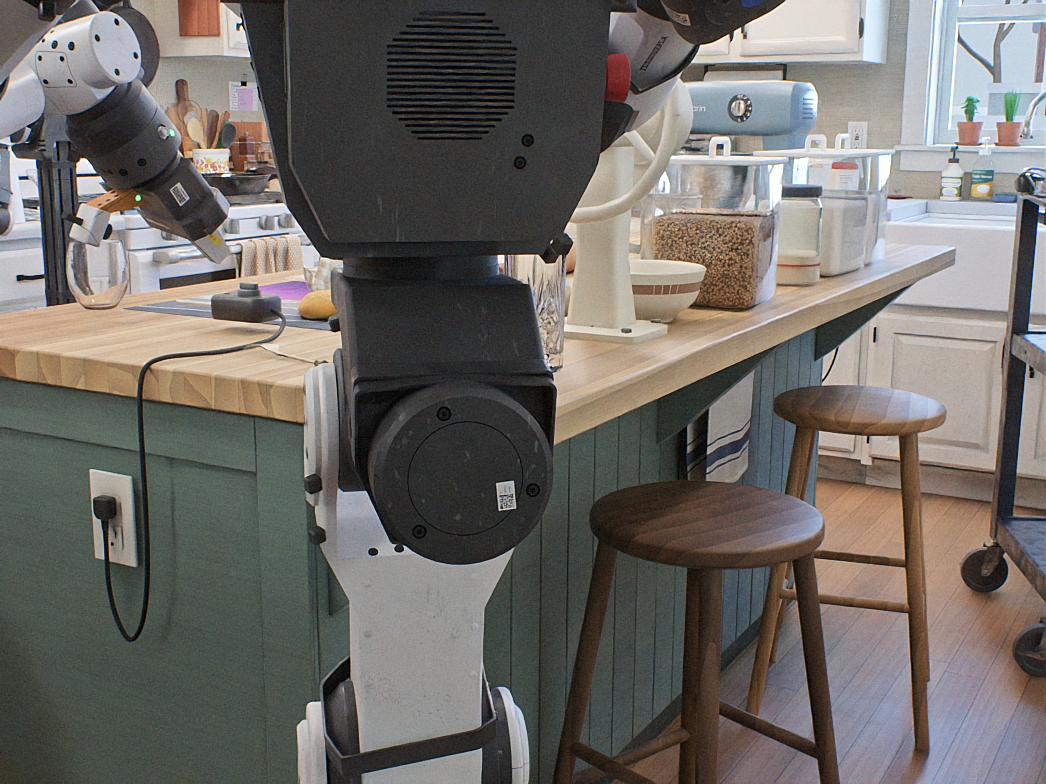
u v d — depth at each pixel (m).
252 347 1.577
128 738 1.645
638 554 1.708
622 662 2.244
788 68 4.697
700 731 1.703
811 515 1.802
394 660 1.059
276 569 1.458
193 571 1.533
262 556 1.465
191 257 3.602
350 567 1.026
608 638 2.180
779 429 2.882
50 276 2.896
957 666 2.854
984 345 3.929
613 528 1.749
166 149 1.255
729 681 2.770
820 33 4.304
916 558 2.439
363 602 1.038
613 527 1.751
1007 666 2.856
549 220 0.845
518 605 1.882
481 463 0.795
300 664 1.466
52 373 1.560
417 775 1.085
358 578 1.030
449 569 1.044
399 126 0.800
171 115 4.424
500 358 0.848
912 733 2.540
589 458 2.038
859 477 4.288
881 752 2.463
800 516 1.799
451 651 1.067
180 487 1.519
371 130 0.797
